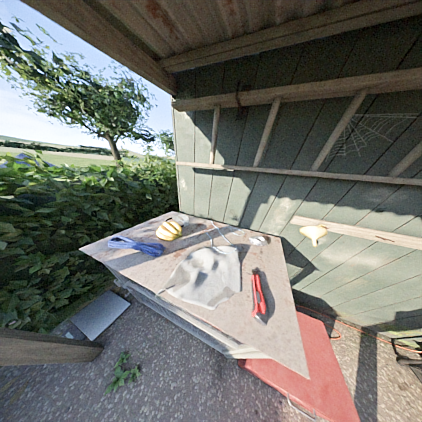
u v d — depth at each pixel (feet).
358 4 0.926
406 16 0.936
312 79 1.360
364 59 1.176
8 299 1.991
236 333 0.937
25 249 2.129
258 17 1.082
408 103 1.212
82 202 2.492
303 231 2.176
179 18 1.113
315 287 3.124
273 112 1.409
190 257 1.627
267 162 1.988
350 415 1.494
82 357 2.092
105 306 3.149
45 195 2.051
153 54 1.555
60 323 2.831
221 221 3.143
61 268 2.673
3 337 1.171
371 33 1.095
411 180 1.243
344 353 2.740
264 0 0.979
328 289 2.987
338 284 2.784
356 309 2.992
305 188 1.979
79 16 0.944
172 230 1.990
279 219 2.467
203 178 2.638
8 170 1.768
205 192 2.827
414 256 1.905
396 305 2.503
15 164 2.225
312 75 1.345
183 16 1.111
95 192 2.670
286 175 2.036
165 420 1.858
